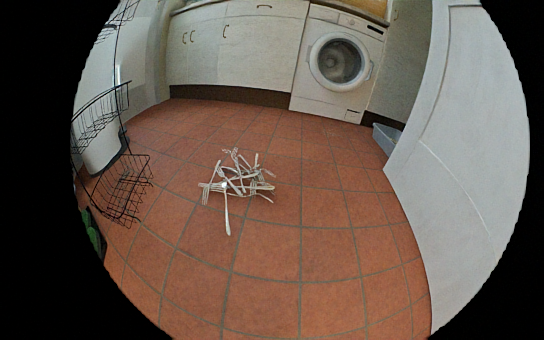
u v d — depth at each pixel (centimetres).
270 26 71.4
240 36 73.9
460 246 11.5
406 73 82.8
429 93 35.0
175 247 18.2
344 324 10.9
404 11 53.3
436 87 31.0
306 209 38.5
